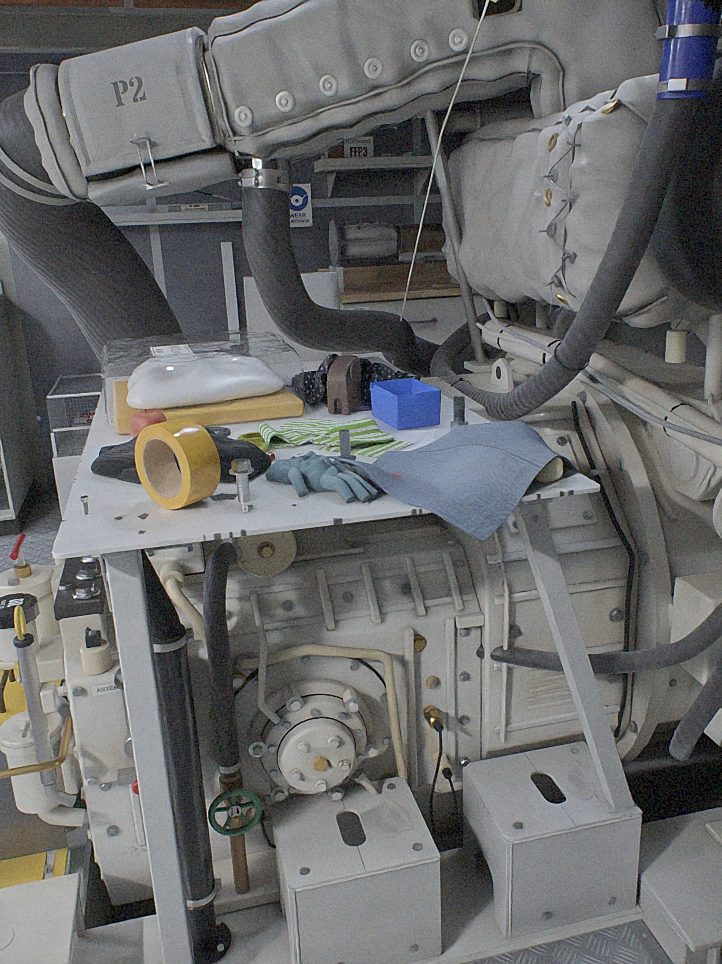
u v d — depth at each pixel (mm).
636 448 1570
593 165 1269
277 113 1603
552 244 1393
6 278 3504
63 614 1288
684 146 1175
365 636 1407
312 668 1379
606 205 1281
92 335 2054
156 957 1368
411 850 1297
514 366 1922
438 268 3918
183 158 1658
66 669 1306
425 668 1454
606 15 1434
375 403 1494
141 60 1598
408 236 3503
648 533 1452
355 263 3832
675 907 1347
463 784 1503
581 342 1228
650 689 1497
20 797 1414
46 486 3793
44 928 1285
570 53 1465
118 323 2022
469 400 1633
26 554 3092
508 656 1439
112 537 979
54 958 1232
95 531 1001
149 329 2055
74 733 1336
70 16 2433
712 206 1198
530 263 1516
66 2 2110
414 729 1469
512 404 1446
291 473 1111
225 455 1163
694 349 2108
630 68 1451
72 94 1615
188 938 1218
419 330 3506
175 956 1220
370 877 1267
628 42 1439
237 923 1426
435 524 1619
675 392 1512
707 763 2476
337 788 1404
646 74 1453
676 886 1388
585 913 1398
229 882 1475
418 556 1482
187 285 3684
